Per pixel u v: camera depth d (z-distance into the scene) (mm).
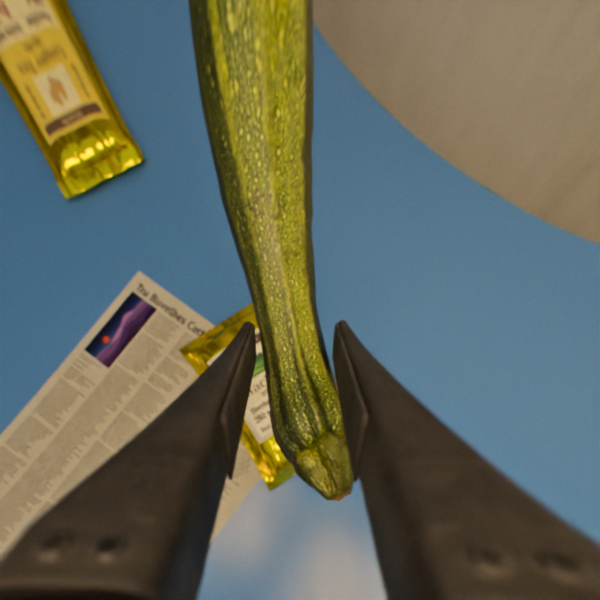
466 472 65
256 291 146
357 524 443
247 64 127
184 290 493
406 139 495
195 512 68
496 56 542
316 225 491
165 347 485
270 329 147
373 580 434
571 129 541
